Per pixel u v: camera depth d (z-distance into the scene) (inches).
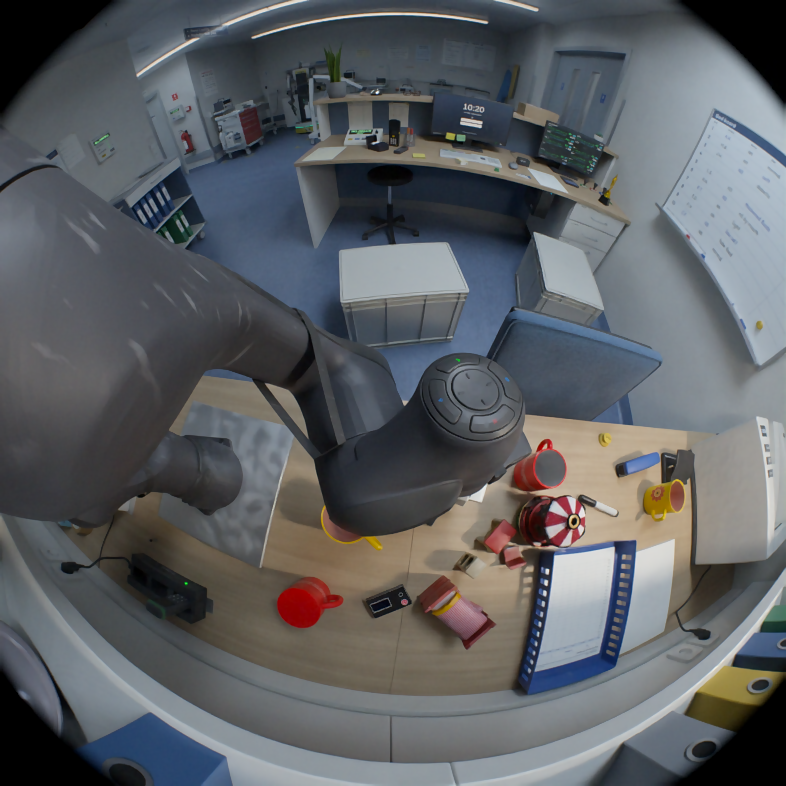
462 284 48.00
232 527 18.81
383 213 85.71
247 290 5.14
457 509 20.50
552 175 52.20
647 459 19.58
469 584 17.89
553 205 60.67
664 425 39.83
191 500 16.24
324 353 8.19
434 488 7.16
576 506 15.65
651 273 43.10
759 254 12.08
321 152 52.27
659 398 42.21
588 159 47.56
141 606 13.69
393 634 16.08
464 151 54.15
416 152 51.60
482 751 5.64
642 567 16.22
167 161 48.28
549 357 20.00
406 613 16.91
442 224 83.34
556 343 18.39
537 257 54.93
